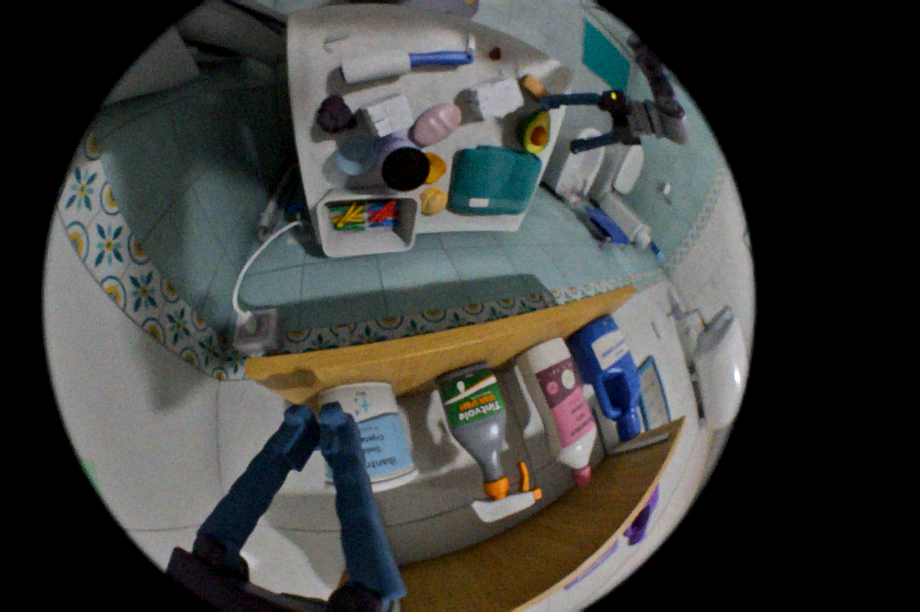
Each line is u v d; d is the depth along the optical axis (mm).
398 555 191
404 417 348
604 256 716
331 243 460
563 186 952
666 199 630
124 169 79
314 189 386
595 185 1051
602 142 207
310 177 363
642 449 163
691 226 439
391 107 220
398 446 202
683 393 284
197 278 318
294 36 127
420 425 341
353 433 112
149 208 162
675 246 664
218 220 392
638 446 180
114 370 88
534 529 171
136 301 150
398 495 265
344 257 566
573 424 216
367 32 153
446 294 512
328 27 130
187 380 245
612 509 93
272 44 201
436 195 439
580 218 911
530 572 74
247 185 534
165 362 200
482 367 270
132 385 116
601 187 990
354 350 193
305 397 255
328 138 309
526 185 401
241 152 457
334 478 81
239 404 324
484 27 140
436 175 407
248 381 355
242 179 495
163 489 85
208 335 337
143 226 156
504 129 334
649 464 108
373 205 450
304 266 541
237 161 445
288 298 478
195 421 231
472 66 219
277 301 471
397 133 315
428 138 321
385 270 545
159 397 165
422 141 328
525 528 187
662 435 132
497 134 344
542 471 275
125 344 119
